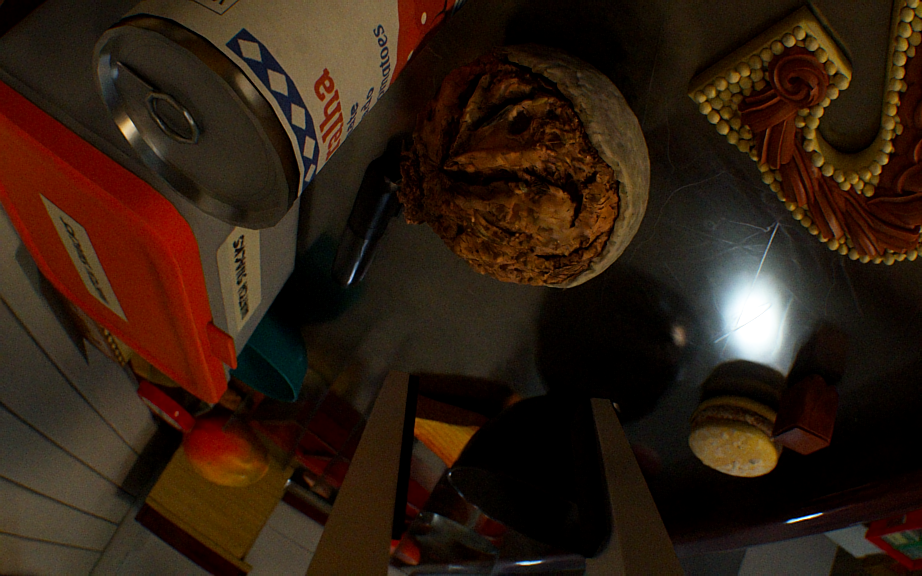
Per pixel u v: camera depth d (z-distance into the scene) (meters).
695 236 0.269
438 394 0.537
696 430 0.343
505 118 0.191
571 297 0.347
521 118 0.194
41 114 0.234
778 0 0.172
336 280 0.416
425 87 0.278
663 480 0.469
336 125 0.176
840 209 0.204
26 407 0.607
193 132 0.170
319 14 0.161
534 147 0.187
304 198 0.399
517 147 0.188
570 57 0.204
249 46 0.148
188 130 0.177
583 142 0.191
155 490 1.070
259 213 0.193
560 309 0.360
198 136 0.172
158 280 0.280
